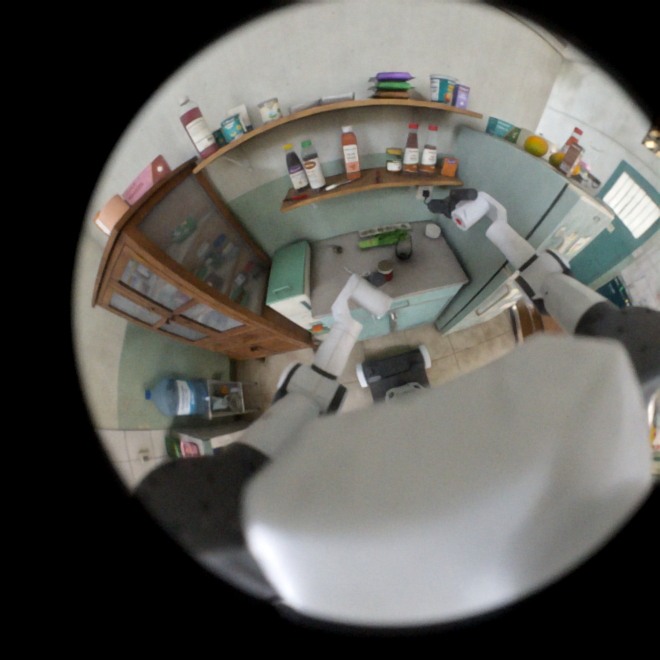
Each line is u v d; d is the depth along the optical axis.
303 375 0.256
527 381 0.057
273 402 0.203
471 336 1.440
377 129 0.408
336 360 0.306
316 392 0.245
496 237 0.328
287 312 0.742
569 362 0.052
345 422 0.065
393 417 0.064
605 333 0.071
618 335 0.058
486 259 0.610
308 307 0.759
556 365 0.056
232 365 1.207
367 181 0.501
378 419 0.064
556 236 0.299
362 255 0.812
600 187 0.683
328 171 0.529
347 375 1.302
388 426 0.059
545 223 0.294
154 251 0.126
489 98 0.257
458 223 0.394
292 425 0.155
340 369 0.314
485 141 0.338
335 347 0.313
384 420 0.063
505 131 0.301
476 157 0.419
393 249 0.828
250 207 0.516
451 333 1.456
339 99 0.211
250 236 0.650
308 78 0.153
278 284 0.657
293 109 0.205
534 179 0.262
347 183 0.500
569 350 0.059
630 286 0.680
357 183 0.496
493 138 0.302
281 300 0.629
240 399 0.839
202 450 0.306
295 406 0.193
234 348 0.813
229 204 0.441
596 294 0.120
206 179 0.259
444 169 0.518
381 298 0.386
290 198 0.461
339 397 0.257
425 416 0.060
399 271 0.768
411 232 0.887
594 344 0.050
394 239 0.813
